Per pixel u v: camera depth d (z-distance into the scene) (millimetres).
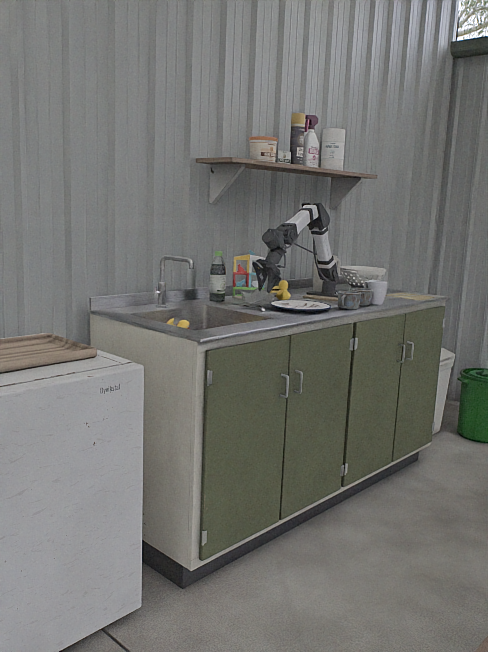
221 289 2605
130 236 2480
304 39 3035
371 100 3542
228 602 2058
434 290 4432
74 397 1630
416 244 4181
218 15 2626
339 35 3238
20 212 2109
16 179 2092
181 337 1949
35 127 2120
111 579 1826
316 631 1934
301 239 3281
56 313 2294
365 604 2077
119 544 1826
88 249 2349
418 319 2899
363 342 2575
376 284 2709
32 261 2192
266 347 2119
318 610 2036
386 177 3790
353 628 1955
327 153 3146
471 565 2335
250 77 2808
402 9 3623
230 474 2089
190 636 1888
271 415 2201
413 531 2568
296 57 3023
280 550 2384
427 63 3924
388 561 2339
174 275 2681
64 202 2243
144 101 2425
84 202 2304
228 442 2055
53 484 1627
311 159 2962
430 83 3985
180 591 2105
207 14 2582
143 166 2471
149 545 2226
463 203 4219
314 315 2393
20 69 2025
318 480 2494
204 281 2813
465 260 4229
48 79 2126
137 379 1775
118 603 1861
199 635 1894
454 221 4277
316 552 2380
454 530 2590
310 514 2629
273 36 2885
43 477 1601
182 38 2509
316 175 3199
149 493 2170
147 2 2363
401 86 3726
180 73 2530
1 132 2039
